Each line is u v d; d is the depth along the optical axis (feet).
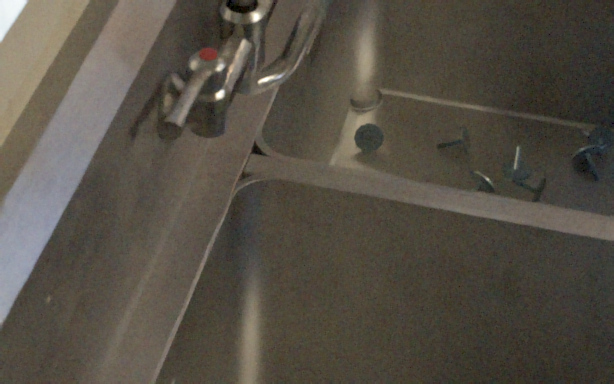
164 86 3.986
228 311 4.715
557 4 6.063
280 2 5.215
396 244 4.617
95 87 3.603
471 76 6.392
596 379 4.798
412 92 6.518
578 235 4.425
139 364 3.985
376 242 4.631
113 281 3.870
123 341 4.043
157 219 4.192
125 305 4.027
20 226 3.252
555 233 4.440
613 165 6.238
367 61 6.430
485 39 6.253
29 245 3.251
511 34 6.207
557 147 6.310
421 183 4.558
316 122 5.701
